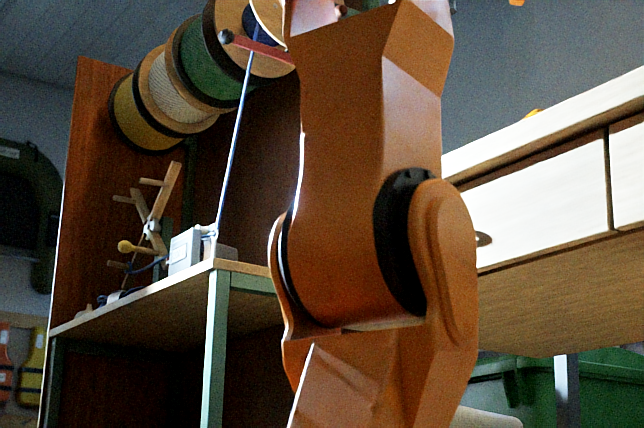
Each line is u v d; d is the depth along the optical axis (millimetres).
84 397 2683
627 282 1394
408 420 928
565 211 1244
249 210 2653
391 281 936
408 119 1019
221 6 2334
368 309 974
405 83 1026
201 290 2098
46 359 2651
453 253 954
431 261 938
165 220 2556
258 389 2442
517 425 2110
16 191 6962
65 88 7524
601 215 1193
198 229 2150
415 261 932
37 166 6989
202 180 2938
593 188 1212
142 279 2852
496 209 1352
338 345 977
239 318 2361
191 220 2947
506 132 1325
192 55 2449
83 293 2748
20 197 6968
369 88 999
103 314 2359
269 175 2594
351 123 1003
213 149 2913
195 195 2961
